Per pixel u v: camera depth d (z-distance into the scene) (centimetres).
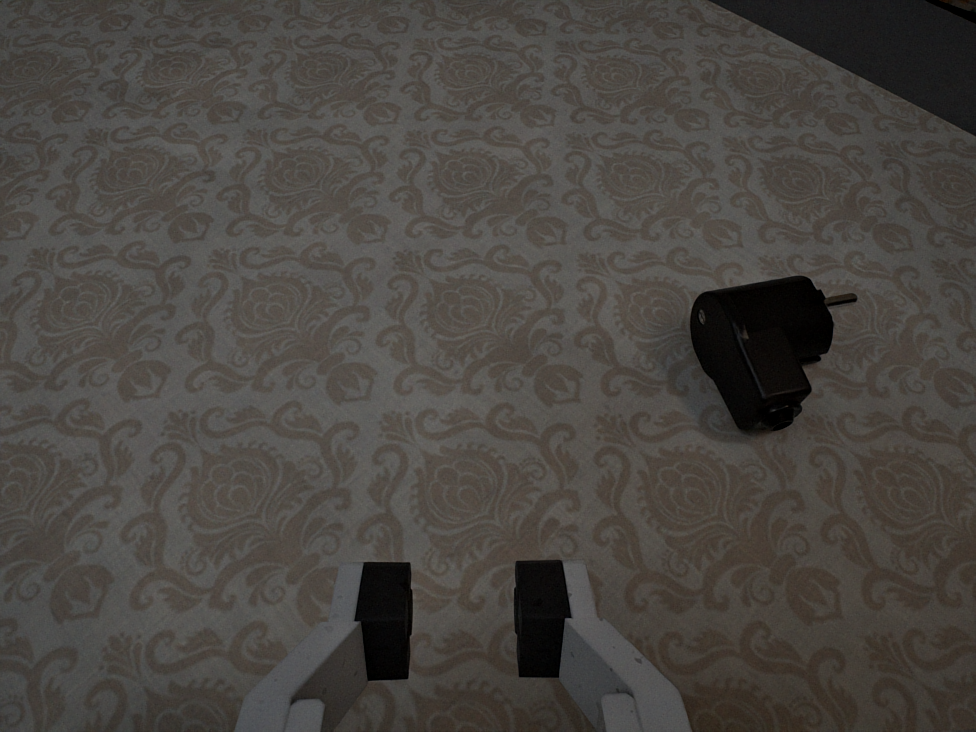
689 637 25.2
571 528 27.3
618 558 26.7
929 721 23.8
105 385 30.3
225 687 23.9
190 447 28.8
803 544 27.2
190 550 26.5
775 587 26.2
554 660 13.6
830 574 26.5
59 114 40.1
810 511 27.9
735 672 24.6
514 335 32.3
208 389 30.3
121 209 36.1
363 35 44.9
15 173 37.4
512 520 27.4
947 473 29.0
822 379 31.4
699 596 26.0
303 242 35.1
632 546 27.0
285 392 30.3
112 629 24.8
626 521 27.5
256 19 45.7
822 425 30.1
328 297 33.2
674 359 31.8
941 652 25.0
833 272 34.9
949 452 29.5
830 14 48.0
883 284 34.5
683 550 26.9
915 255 35.7
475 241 35.4
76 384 30.3
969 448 29.6
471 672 24.4
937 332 33.0
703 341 30.7
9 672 23.9
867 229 36.6
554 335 32.3
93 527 26.8
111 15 45.7
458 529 27.2
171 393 30.2
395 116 40.6
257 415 29.7
